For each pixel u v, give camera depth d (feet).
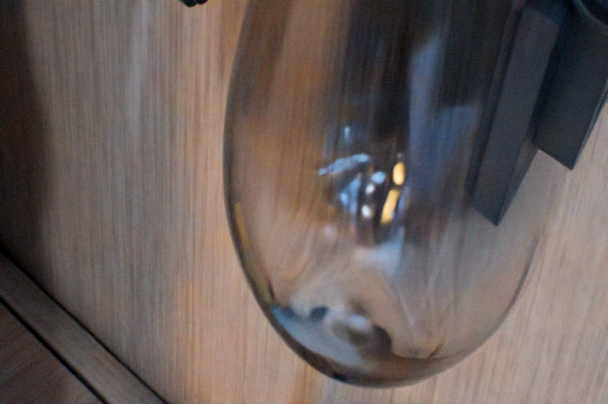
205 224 1.129
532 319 0.827
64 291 1.459
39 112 1.327
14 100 1.369
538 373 0.843
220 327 1.181
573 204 0.758
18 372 1.346
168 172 1.147
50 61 1.259
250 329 1.136
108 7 1.122
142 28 1.088
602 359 0.788
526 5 0.330
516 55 0.349
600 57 0.355
